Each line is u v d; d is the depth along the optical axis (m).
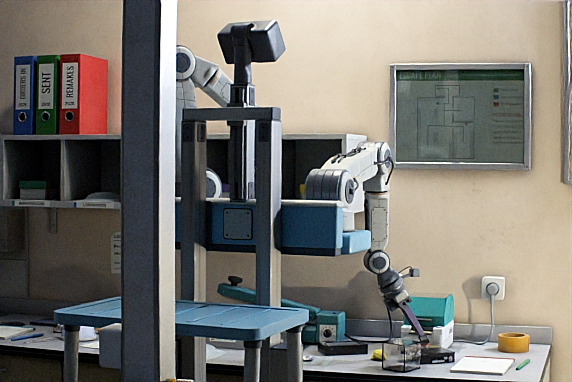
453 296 3.364
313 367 2.918
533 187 3.279
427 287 3.389
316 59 3.479
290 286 3.526
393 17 3.398
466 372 2.825
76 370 2.274
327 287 3.488
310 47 3.484
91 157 3.647
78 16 3.738
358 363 2.978
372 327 3.425
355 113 3.444
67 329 2.268
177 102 2.699
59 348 3.143
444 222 3.367
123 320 1.736
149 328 1.720
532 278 3.287
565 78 3.221
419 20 3.372
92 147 3.652
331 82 3.466
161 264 1.724
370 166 2.812
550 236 3.266
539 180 3.272
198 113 2.522
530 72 3.260
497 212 3.315
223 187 3.342
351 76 3.445
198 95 3.606
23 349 3.147
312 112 3.488
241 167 2.545
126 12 1.718
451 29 3.342
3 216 3.842
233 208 2.568
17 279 3.835
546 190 3.267
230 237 2.570
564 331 3.260
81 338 3.268
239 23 2.611
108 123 3.712
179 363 2.551
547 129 3.260
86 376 3.106
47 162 3.782
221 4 3.573
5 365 3.192
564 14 3.216
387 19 3.404
